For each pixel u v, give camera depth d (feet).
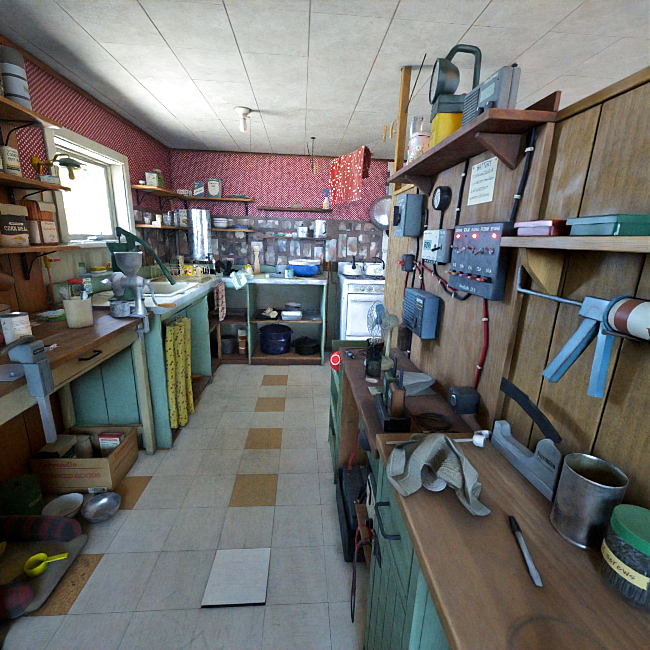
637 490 1.575
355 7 4.023
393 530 2.144
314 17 4.229
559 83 5.740
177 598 3.936
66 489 5.401
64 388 6.005
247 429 7.418
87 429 6.137
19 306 5.218
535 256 1.987
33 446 5.531
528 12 4.012
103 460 5.313
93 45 5.030
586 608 1.335
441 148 2.775
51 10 4.257
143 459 6.327
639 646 1.213
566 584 1.427
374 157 11.300
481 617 1.291
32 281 5.464
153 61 5.443
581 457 1.727
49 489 5.381
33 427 5.526
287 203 11.658
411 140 3.760
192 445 6.795
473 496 1.858
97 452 6.270
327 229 11.961
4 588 3.631
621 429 1.658
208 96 6.751
